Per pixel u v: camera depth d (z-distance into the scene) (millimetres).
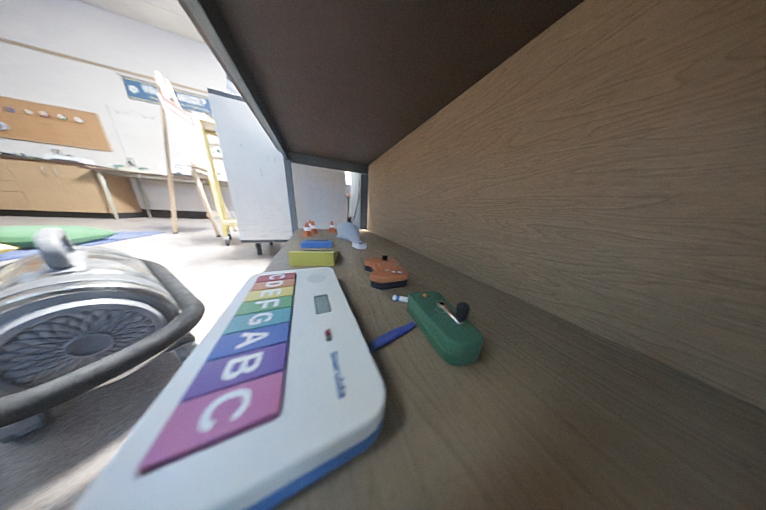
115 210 2530
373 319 257
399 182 805
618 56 221
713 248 176
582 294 266
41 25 2214
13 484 230
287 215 1218
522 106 323
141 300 312
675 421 146
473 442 124
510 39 304
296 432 99
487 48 323
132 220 2636
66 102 2450
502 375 179
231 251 1356
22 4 2129
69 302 253
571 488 106
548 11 260
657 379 186
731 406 162
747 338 164
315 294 256
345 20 291
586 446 126
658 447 128
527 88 314
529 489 104
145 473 82
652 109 201
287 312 203
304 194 1219
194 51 2752
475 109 414
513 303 333
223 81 2971
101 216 2610
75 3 2257
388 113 559
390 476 106
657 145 200
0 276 307
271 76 430
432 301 254
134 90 2635
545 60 288
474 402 151
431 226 604
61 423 293
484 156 401
